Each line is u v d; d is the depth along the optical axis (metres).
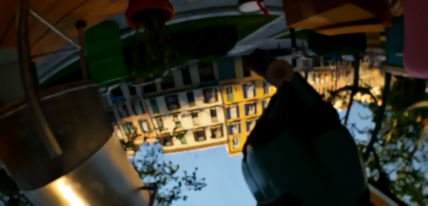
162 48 0.290
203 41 2.625
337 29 0.243
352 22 0.186
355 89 4.823
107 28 1.252
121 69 1.551
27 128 0.060
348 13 0.149
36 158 0.066
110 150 0.194
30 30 0.095
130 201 0.196
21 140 0.051
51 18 0.124
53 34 0.177
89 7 0.179
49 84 2.232
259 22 2.434
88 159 0.138
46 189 0.068
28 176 0.050
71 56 1.640
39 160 0.069
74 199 0.099
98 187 0.141
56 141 0.090
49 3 0.086
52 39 0.192
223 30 2.598
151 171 9.715
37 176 0.062
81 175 0.120
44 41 0.170
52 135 0.085
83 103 0.149
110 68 1.391
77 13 0.172
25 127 0.058
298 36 4.241
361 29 0.194
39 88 0.342
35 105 0.066
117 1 0.213
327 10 0.166
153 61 2.606
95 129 0.168
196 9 1.742
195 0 1.446
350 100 4.703
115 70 1.454
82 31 0.223
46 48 0.206
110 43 1.336
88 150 0.143
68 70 2.112
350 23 0.191
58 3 0.105
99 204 0.132
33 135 0.067
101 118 0.193
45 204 0.060
